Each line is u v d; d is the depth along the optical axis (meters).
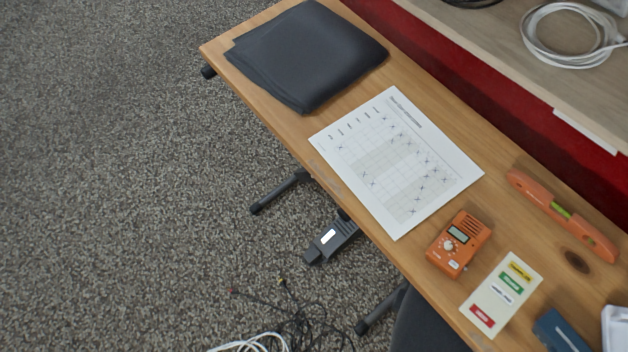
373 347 1.616
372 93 1.291
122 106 2.167
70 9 2.503
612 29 0.756
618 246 1.057
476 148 1.195
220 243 1.819
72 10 2.499
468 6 0.807
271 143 2.048
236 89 1.317
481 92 1.356
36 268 1.783
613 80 0.719
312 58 1.344
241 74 1.335
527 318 0.982
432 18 0.797
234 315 1.680
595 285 1.014
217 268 1.769
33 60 2.323
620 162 1.145
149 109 2.155
